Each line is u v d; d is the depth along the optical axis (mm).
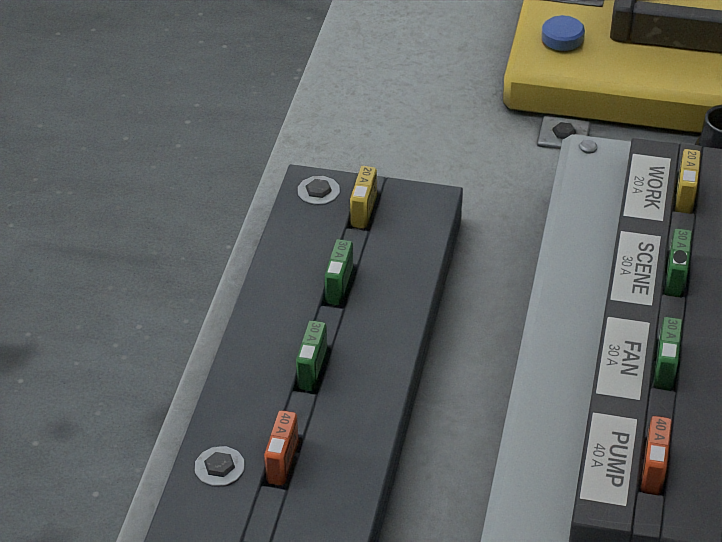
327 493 753
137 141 2389
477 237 914
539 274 833
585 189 875
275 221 887
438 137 977
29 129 2413
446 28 1057
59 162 2357
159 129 2408
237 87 2478
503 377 838
